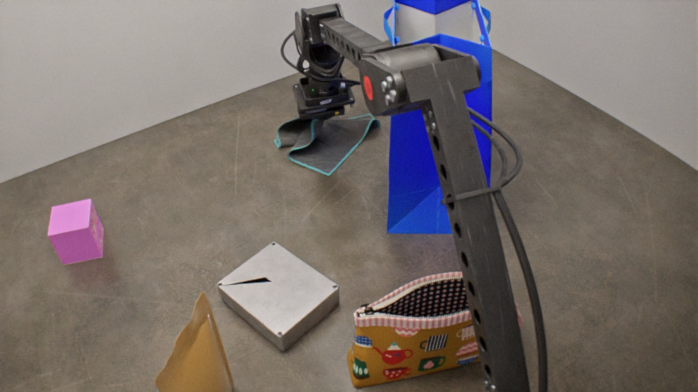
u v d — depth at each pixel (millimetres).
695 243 808
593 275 811
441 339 678
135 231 1042
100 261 986
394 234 957
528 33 1295
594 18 1094
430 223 941
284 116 1298
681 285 748
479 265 479
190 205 1086
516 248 470
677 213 874
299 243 970
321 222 1005
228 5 1286
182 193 1118
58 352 823
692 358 629
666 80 969
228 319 853
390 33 848
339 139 1188
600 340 712
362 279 886
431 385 712
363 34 771
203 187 1126
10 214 1122
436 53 583
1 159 1196
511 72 1330
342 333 806
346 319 826
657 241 835
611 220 897
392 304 705
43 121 1205
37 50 1131
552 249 872
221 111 1349
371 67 575
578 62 1179
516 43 1345
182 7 1238
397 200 923
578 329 737
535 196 979
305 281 847
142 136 1304
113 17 1177
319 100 1068
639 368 653
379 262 910
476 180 492
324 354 780
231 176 1144
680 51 916
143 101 1297
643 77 1022
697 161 944
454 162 493
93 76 1215
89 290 930
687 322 687
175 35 1261
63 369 796
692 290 732
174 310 878
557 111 1177
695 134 934
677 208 884
